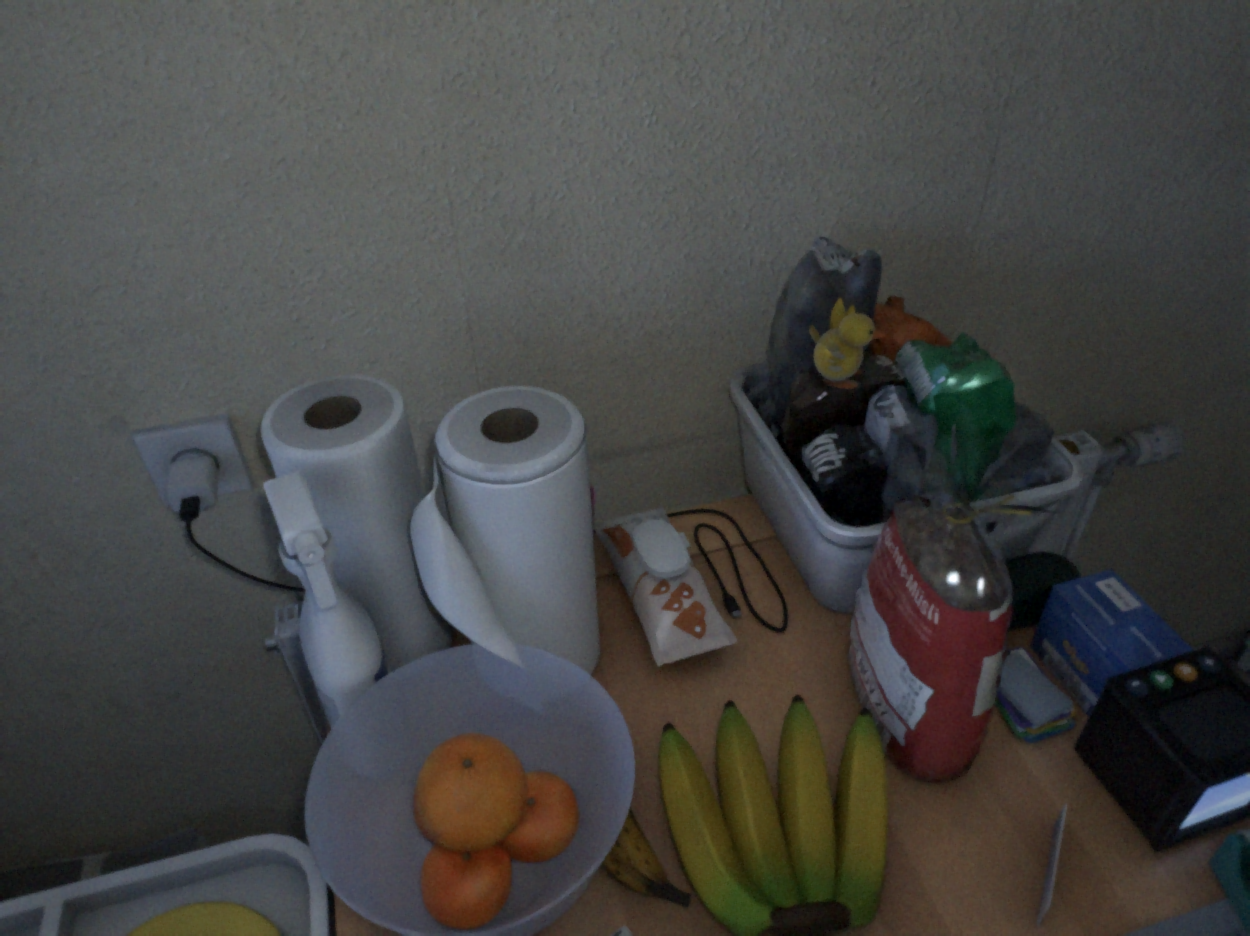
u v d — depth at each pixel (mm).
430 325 841
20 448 803
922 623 646
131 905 697
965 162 894
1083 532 1273
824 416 809
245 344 802
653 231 846
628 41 734
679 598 818
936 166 888
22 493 830
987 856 682
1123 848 684
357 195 750
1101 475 1199
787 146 831
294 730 1132
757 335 954
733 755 693
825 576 838
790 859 654
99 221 707
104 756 1067
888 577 687
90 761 1066
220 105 681
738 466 1065
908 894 662
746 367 961
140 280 743
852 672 789
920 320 851
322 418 708
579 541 707
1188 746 644
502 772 607
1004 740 757
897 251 938
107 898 690
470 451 648
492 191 779
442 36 694
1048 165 924
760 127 812
